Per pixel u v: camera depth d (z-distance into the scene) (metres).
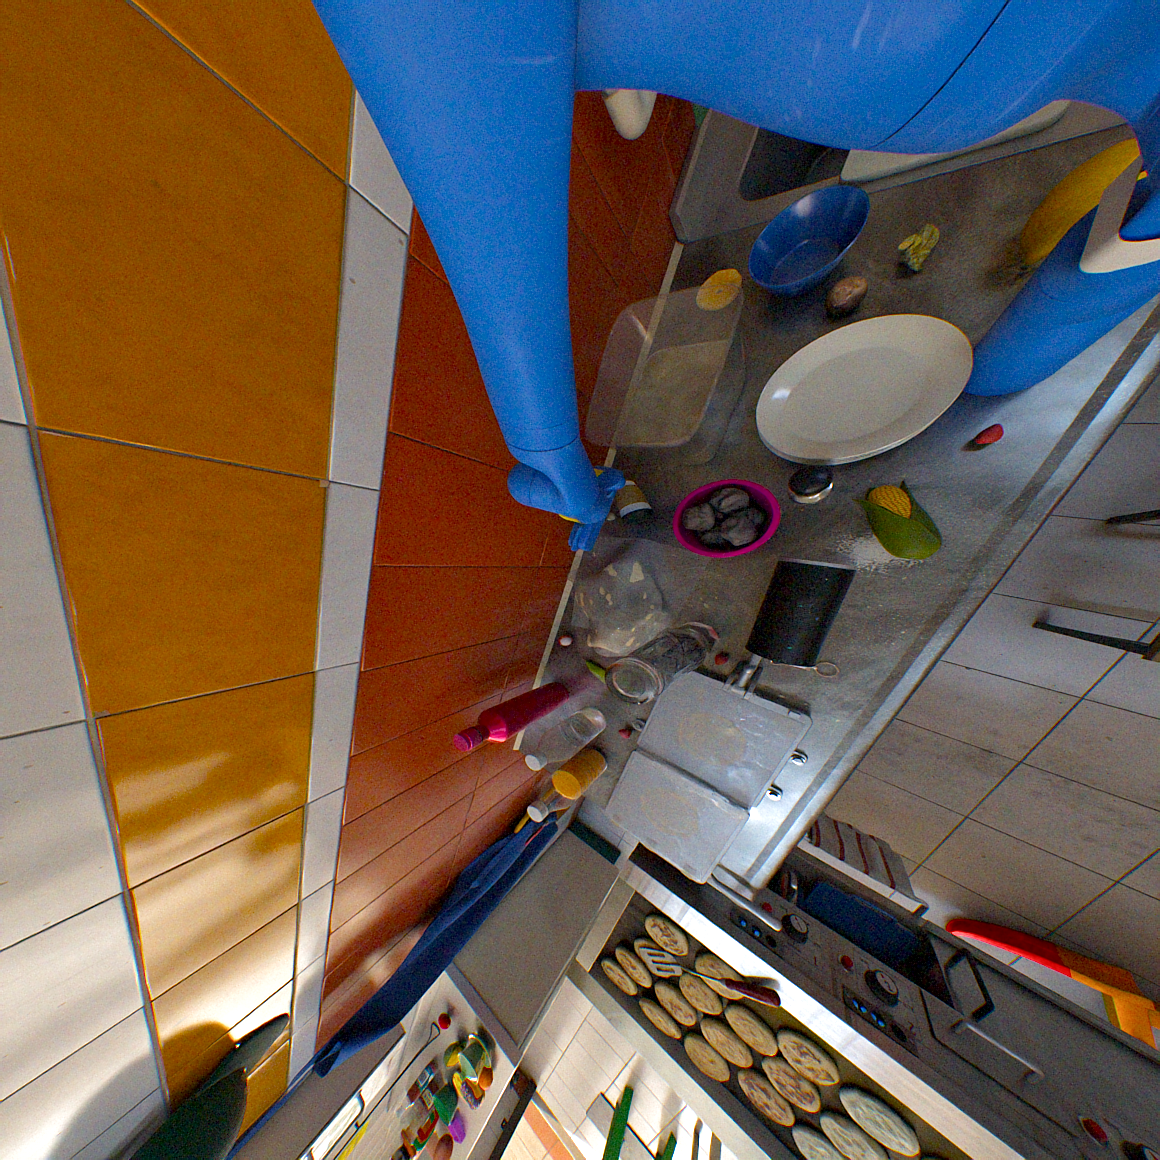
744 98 0.147
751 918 0.700
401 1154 1.373
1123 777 0.933
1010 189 0.387
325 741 0.465
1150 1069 0.606
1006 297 0.396
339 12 0.093
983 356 0.366
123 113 0.190
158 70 0.192
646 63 0.141
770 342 0.527
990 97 0.139
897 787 1.205
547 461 0.298
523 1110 2.453
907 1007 0.602
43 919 0.313
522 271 0.157
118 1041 0.420
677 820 0.676
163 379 0.237
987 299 0.404
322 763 0.477
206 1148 0.506
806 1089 0.605
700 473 0.604
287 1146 0.746
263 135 0.227
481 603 0.589
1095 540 0.918
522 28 0.099
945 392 0.399
